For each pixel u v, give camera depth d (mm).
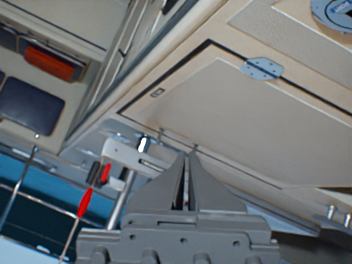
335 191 1190
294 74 632
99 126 1483
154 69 820
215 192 198
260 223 173
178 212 179
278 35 551
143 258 163
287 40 554
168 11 876
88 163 2584
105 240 171
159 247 168
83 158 2454
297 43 551
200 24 608
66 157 2732
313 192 1220
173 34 667
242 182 1447
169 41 691
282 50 581
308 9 482
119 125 1355
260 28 552
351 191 1205
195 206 190
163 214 177
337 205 1255
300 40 542
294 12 497
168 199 191
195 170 224
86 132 1684
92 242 171
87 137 1772
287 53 583
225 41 620
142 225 169
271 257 163
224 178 1497
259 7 512
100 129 1523
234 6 531
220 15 562
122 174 1906
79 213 1209
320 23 497
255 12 524
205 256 163
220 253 165
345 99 642
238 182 1471
